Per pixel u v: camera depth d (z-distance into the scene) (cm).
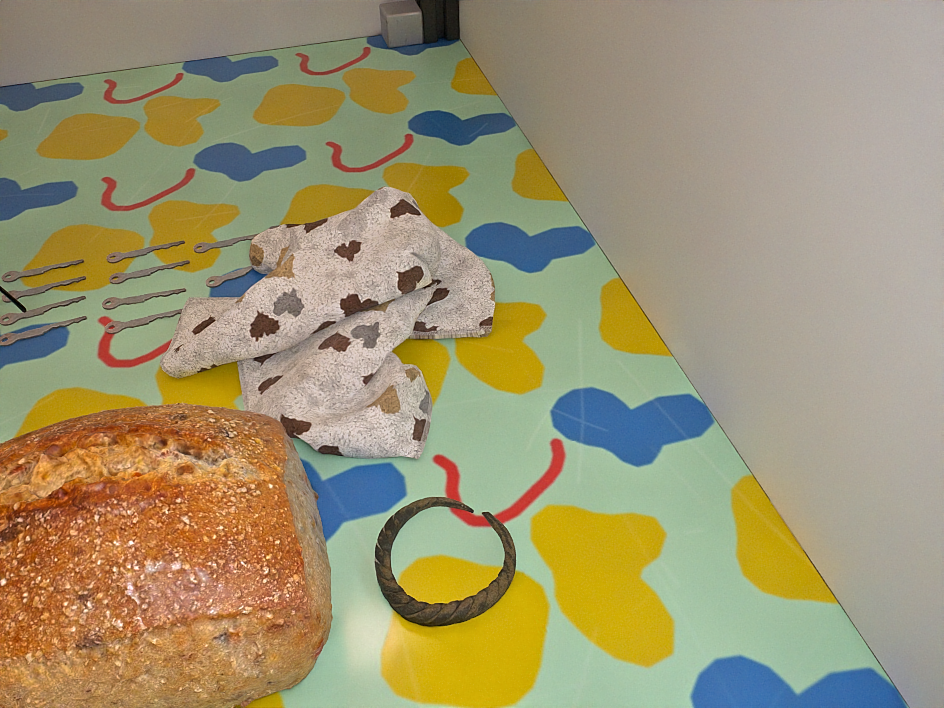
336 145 83.2
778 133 44.0
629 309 65.2
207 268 69.8
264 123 86.5
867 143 37.9
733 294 51.6
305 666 42.2
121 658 38.3
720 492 52.9
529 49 77.6
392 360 57.9
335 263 60.5
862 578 44.8
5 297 67.5
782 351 47.7
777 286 46.9
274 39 97.9
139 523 40.0
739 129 47.4
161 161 81.7
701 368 57.6
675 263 58.2
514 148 82.2
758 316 49.4
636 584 48.4
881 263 38.6
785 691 43.9
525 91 81.0
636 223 62.9
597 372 60.5
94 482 40.4
